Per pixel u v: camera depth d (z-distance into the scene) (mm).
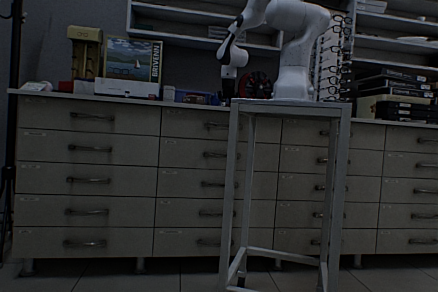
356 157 1524
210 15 1753
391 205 1575
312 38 1033
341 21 1633
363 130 1526
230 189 941
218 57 1459
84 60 1691
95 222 1296
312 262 1216
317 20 1029
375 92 1866
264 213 1442
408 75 1772
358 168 1529
